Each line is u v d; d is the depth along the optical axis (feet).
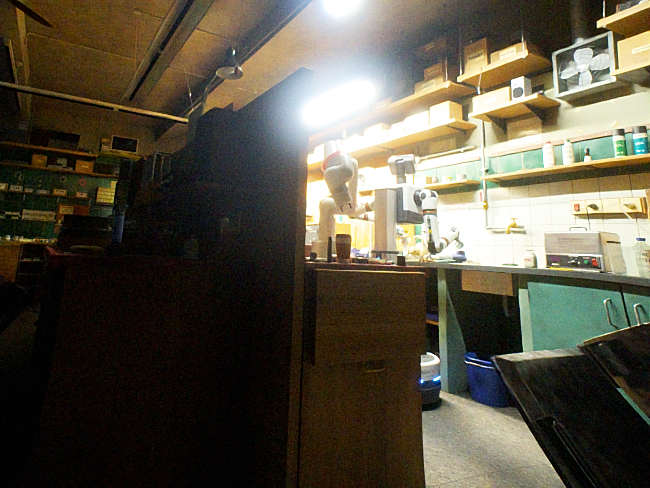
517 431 7.750
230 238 6.346
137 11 13.053
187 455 4.754
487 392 8.885
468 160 12.014
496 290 9.026
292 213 4.829
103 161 24.585
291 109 5.203
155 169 8.825
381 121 15.067
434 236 8.957
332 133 16.842
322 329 4.557
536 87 10.585
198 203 7.248
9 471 5.929
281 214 5.055
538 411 4.087
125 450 4.470
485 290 9.247
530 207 10.306
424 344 5.238
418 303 5.291
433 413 8.182
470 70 11.148
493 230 11.077
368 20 13.069
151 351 4.728
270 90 5.776
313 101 20.042
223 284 5.248
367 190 15.429
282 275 4.835
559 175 9.835
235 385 5.134
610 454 4.168
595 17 9.723
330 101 13.586
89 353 4.431
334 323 4.643
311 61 16.003
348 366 4.811
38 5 13.191
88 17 13.722
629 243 8.592
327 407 4.602
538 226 10.077
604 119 9.228
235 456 5.010
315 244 6.380
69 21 14.032
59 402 4.251
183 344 4.908
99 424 4.387
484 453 6.766
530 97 9.716
